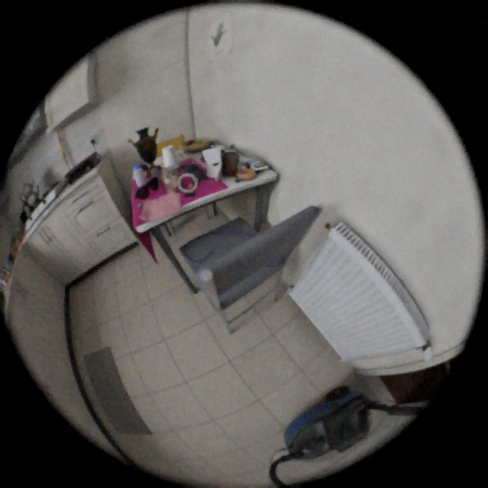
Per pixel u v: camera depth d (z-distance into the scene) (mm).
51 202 509
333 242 472
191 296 1065
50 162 424
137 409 454
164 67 545
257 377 716
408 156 170
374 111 179
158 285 1111
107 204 863
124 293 1045
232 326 936
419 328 202
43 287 507
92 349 671
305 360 761
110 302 977
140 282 1119
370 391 464
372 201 351
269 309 1004
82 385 375
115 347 747
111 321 875
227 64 427
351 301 483
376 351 376
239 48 289
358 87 159
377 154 259
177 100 910
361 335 457
